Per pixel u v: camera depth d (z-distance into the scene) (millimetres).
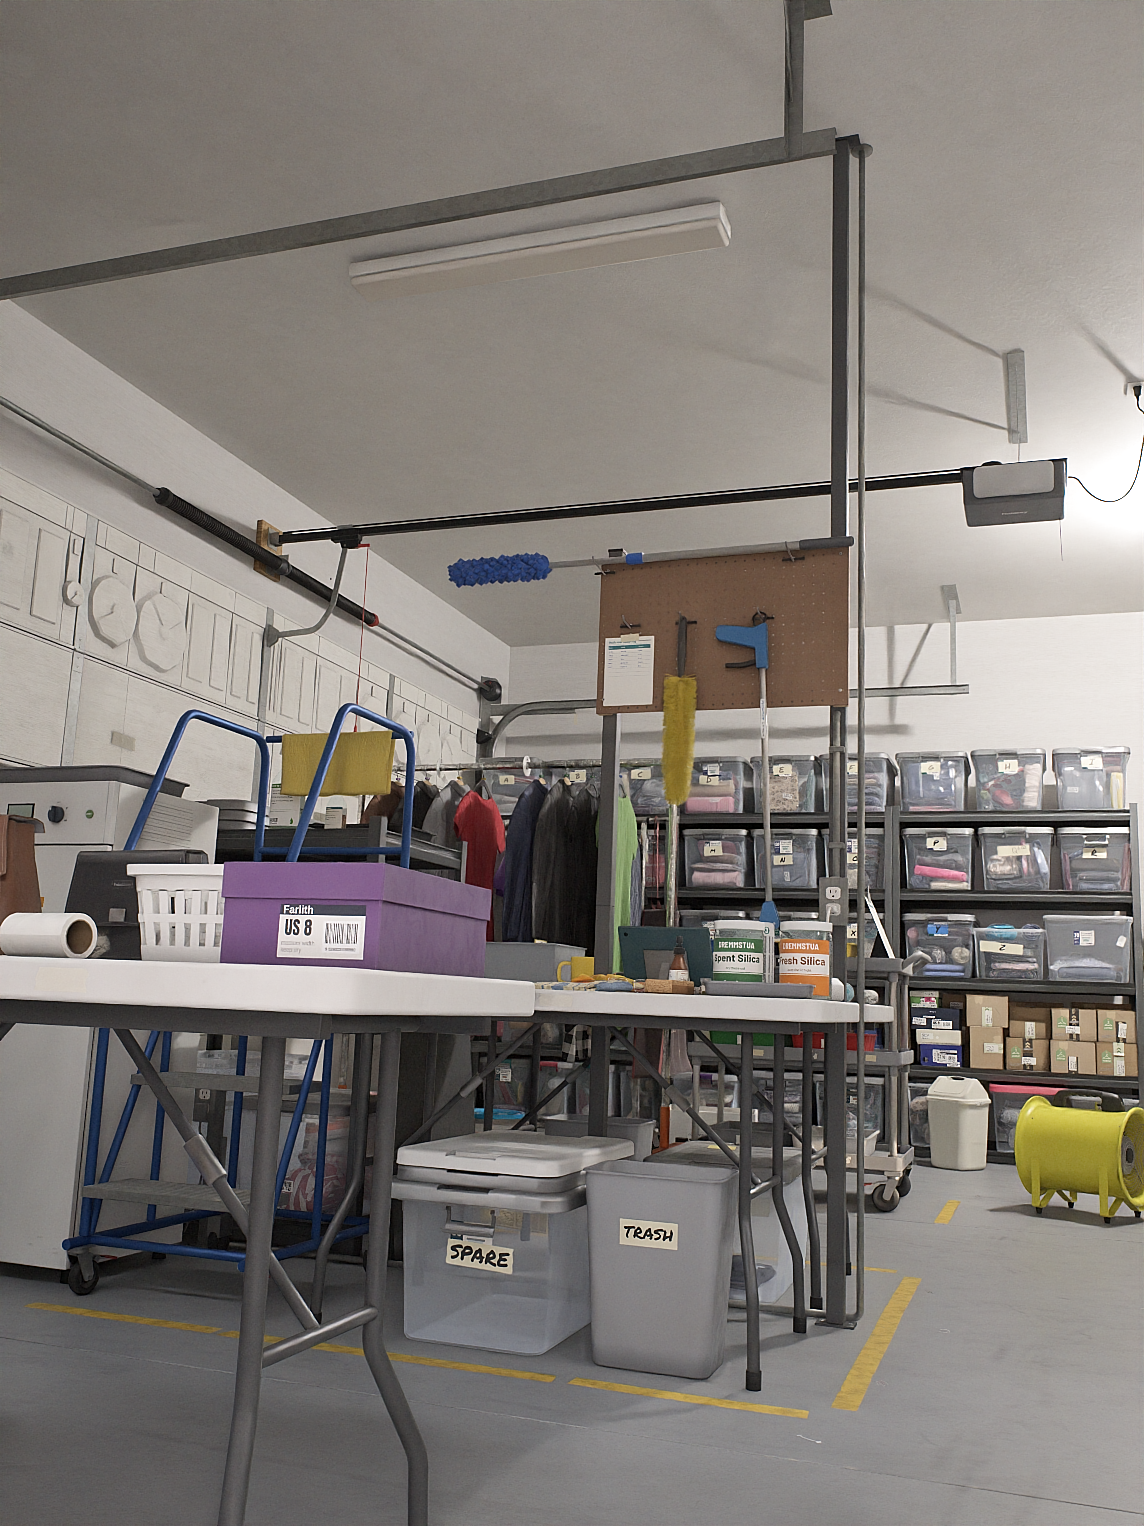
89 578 4933
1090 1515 1968
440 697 7905
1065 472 4977
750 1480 2056
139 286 4523
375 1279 1602
